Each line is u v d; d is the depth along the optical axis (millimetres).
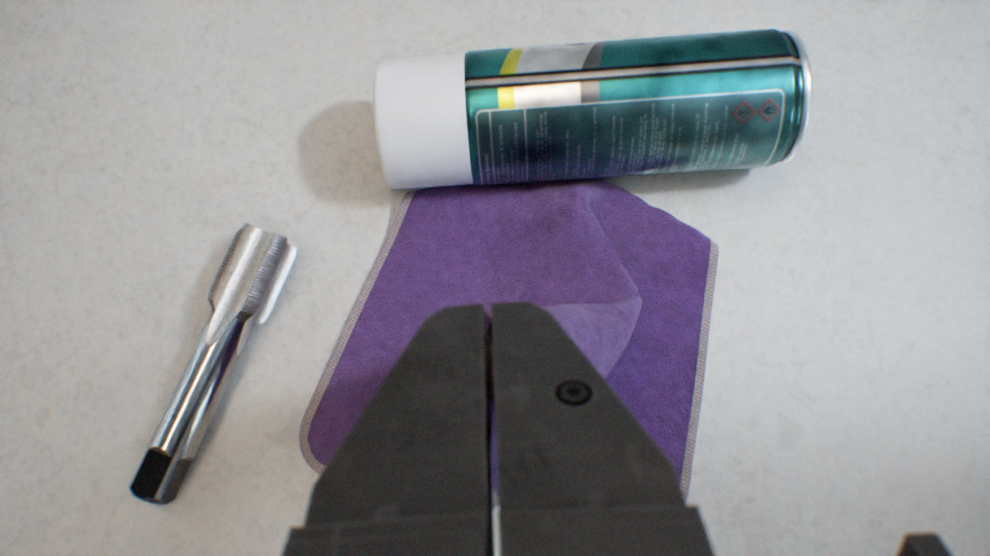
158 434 311
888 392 321
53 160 377
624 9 389
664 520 120
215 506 319
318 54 390
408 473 140
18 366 343
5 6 408
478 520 122
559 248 333
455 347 172
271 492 320
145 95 386
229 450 326
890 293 335
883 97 366
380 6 397
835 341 329
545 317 180
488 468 150
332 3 399
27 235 364
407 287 344
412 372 166
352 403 328
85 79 391
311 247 355
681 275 338
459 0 396
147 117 382
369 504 135
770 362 327
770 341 330
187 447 312
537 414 151
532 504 132
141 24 401
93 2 407
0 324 350
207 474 323
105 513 320
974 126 359
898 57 373
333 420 326
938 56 372
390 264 348
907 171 353
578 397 154
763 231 347
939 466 311
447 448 145
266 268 327
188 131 378
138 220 364
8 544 318
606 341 264
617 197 349
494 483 243
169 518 318
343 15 397
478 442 145
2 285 356
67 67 394
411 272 347
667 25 385
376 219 358
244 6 401
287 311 345
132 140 378
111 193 369
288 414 330
